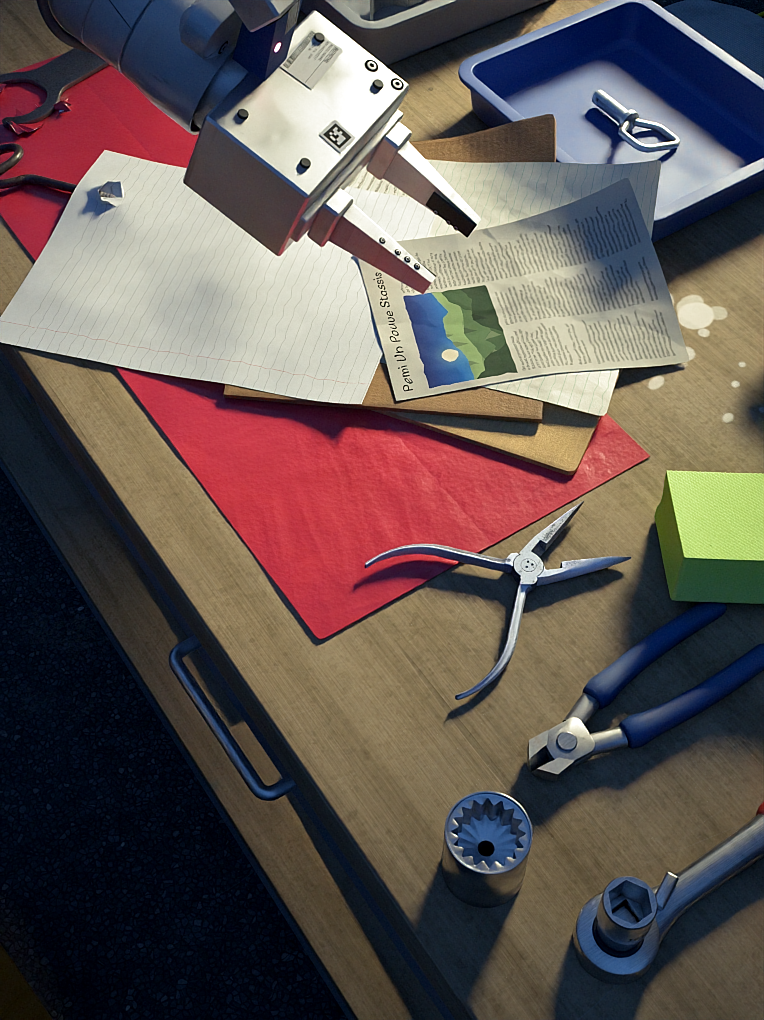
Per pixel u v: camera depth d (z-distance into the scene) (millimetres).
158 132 1064
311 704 747
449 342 902
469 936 666
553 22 1161
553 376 883
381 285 935
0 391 1787
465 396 875
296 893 1359
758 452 860
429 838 698
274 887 1364
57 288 951
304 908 1349
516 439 861
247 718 965
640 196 939
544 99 1087
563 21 1092
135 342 916
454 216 771
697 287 956
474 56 1062
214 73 716
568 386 879
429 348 899
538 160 985
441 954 660
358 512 829
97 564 1612
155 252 972
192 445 863
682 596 767
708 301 947
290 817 1410
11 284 958
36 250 978
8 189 1020
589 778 719
